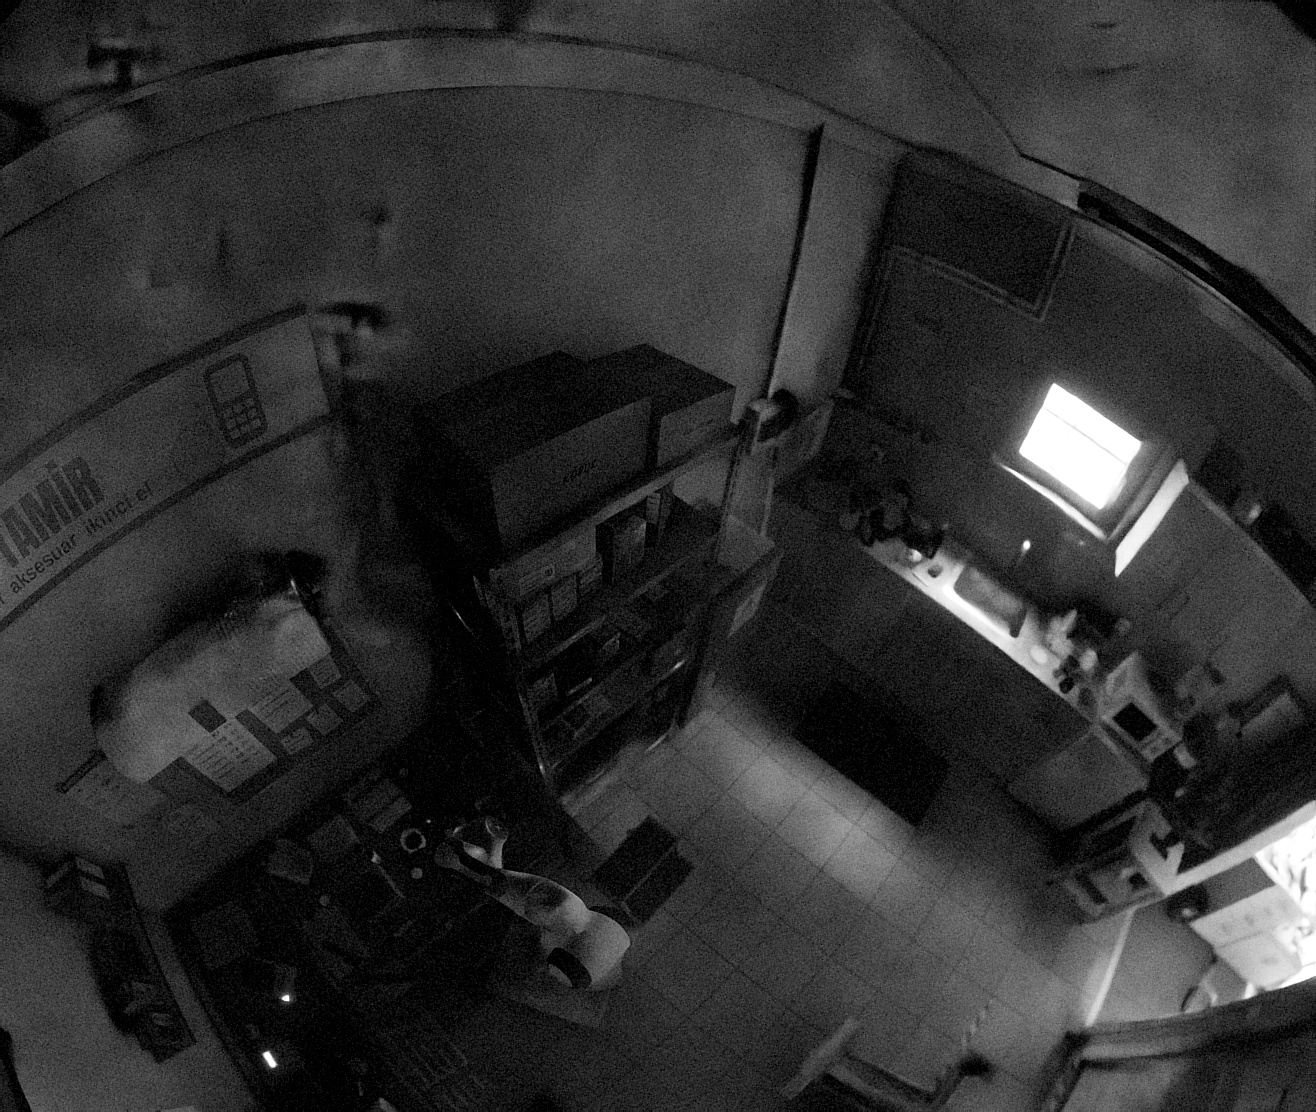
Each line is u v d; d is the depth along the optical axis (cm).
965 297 195.9
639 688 198.0
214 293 55.5
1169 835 150.6
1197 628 148.9
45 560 47.8
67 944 46.6
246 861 125.2
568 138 83.6
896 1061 154.2
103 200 29.5
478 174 77.2
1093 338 158.5
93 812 70.7
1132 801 190.5
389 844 146.5
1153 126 22.0
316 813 144.6
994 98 45.0
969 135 84.1
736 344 178.7
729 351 178.3
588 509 107.9
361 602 121.7
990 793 255.7
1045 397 194.6
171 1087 42.3
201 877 112.6
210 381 63.3
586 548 123.2
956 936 198.1
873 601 272.6
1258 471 115.5
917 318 220.6
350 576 114.6
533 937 110.4
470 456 85.3
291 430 82.1
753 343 186.3
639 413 104.4
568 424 93.5
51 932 43.4
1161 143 24.5
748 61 70.8
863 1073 151.8
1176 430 145.1
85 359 41.7
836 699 298.0
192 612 82.3
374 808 138.9
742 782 260.2
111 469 54.3
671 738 275.3
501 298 101.6
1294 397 86.2
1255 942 108.8
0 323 24.3
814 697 298.6
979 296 190.4
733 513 267.2
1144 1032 99.5
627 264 120.3
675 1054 162.8
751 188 130.5
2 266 19.8
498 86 65.1
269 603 80.8
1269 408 99.9
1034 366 193.4
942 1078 142.9
